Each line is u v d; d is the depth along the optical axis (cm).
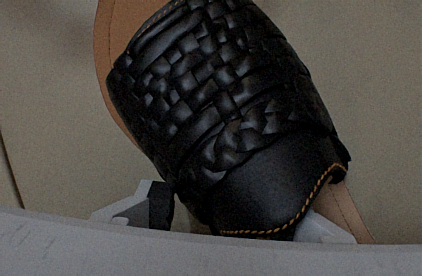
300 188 12.4
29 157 19.8
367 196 20.2
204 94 13.7
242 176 13.1
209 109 13.7
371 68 18.7
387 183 20.0
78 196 20.3
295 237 13.6
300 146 13.2
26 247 8.4
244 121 13.1
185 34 14.2
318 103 14.4
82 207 20.4
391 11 18.0
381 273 8.7
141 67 14.5
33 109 19.2
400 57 18.5
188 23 14.2
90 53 18.6
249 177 13.0
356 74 18.8
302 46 18.5
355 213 18.3
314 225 12.6
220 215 13.8
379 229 20.6
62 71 18.8
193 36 14.0
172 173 14.9
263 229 12.4
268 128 12.9
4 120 19.4
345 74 18.8
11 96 19.1
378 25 18.2
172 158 14.3
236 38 14.2
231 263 8.9
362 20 18.2
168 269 8.5
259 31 14.4
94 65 18.8
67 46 18.5
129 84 14.8
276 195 12.5
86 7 18.1
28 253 8.2
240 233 13.1
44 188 20.2
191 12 14.3
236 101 13.6
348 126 19.4
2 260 7.7
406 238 20.8
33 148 19.7
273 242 10.0
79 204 20.4
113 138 19.6
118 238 9.4
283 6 18.1
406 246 10.0
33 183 20.1
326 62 18.7
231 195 13.2
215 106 13.6
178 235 9.9
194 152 14.1
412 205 20.3
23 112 19.3
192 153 14.1
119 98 15.3
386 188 20.1
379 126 19.4
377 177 20.0
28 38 18.4
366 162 19.8
